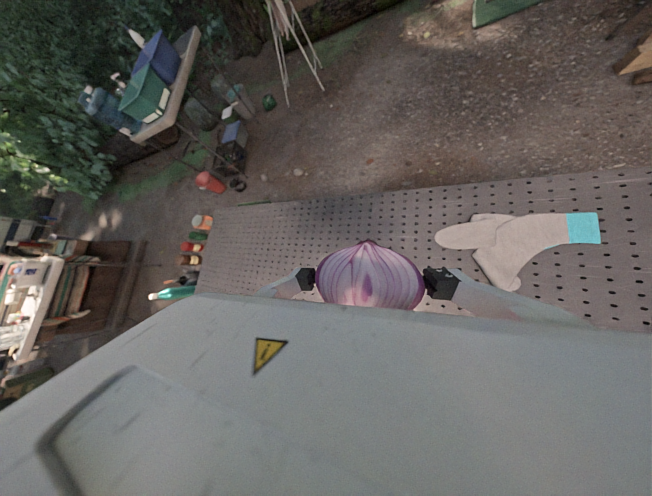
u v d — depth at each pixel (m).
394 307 0.075
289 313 0.052
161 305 1.883
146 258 2.250
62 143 2.883
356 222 0.357
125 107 0.953
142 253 2.286
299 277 0.095
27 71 2.238
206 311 0.061
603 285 0.208
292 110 1.649
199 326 0.053
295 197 1.408
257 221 0.479
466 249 0.271
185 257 0.930
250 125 1.890
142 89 0.893
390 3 1.375
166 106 1.017
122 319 2.139
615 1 0.824
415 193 0.320
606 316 0.203
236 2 1.794
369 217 0.352
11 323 1.479
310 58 1.699
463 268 0.268
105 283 2.126
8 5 2.044
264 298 0.065
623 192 0.217
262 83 1.966
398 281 0.078
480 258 0.254
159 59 0.956
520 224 0.248
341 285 0.092
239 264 0.473
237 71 2.274
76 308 1.814
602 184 0.226
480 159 0.921
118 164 3.281
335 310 0.051
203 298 0.072
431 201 0.306
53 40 2.356
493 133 0.924
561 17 0.905
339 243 0.363
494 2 1.056
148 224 2.435
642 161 0.688
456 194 0.293
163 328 0.055
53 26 2.331
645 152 0.691
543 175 0.802
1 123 2.430
